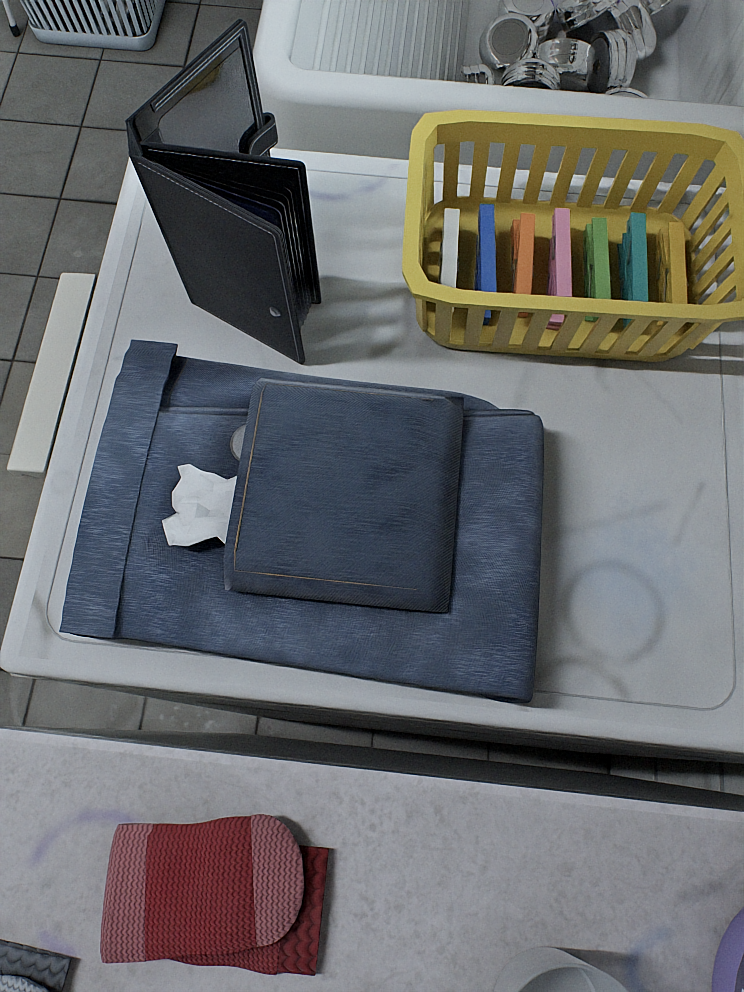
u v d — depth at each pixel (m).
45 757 0.393
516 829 0.383
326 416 0.413
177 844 0.365
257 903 0.357
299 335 0.454
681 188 0.493
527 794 0.388
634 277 0.476
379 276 0.510
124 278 0.509
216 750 0.425
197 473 0.413
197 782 0.389
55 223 1.577
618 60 0.878
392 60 0.765
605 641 0.433
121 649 0.430
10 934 0.367
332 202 0.530
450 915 0.370
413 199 0.440
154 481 0.423
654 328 0.495
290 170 0.383
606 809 0.386
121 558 0.409
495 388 0.484
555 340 0.466
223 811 0.385
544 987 0.361
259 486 0.400
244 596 0.409
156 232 0.521
